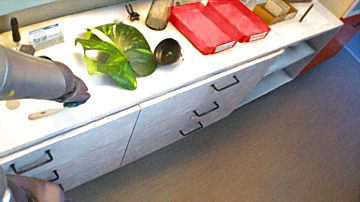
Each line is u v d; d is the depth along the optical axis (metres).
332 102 2.423
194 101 1.103
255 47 1.140
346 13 1.562
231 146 1.889
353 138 2.224
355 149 2.154
